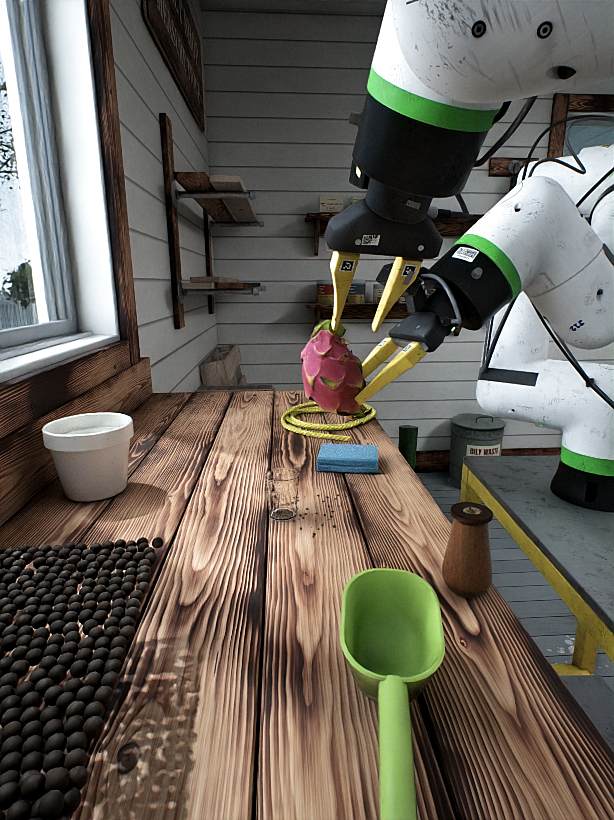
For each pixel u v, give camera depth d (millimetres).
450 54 213
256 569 469
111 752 286
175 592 434
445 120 343
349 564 477
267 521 580
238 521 564
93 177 969
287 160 2511
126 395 1019
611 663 1485
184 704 319
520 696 324
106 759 282
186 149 1883
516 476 1034
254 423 957
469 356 2830
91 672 254
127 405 1024
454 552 412
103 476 607
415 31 213
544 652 1529
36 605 311
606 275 590
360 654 342
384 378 577
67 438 575
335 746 290
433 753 286
